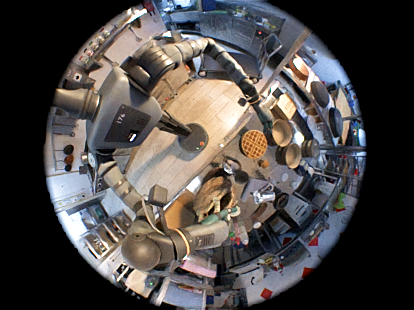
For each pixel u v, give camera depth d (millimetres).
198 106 1442
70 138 422
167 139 1530
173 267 267
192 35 1368
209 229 136
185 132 1068
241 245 1131
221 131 1413
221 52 221
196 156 1477
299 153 435
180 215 504
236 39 946
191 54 187
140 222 121
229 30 781
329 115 238
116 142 198
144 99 192
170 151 1531
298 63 223
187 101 1462
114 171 214
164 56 130
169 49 127
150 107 229
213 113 1417
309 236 407
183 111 1477
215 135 1427
